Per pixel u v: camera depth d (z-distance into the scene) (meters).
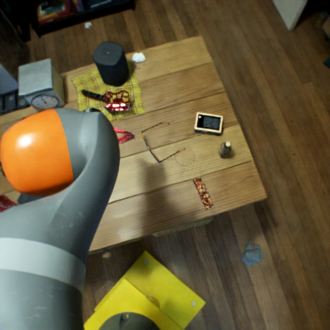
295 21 1.979
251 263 1.641
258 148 1.842
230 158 1.058
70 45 2.111
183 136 1.087
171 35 2.100
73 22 2.132
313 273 1.623
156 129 1.098
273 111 1.907
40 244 0.282
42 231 0.290
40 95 1.021
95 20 2.168
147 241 1.711
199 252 1.684
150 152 1.057
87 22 2.134
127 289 0.949
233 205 1.012
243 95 1.945
